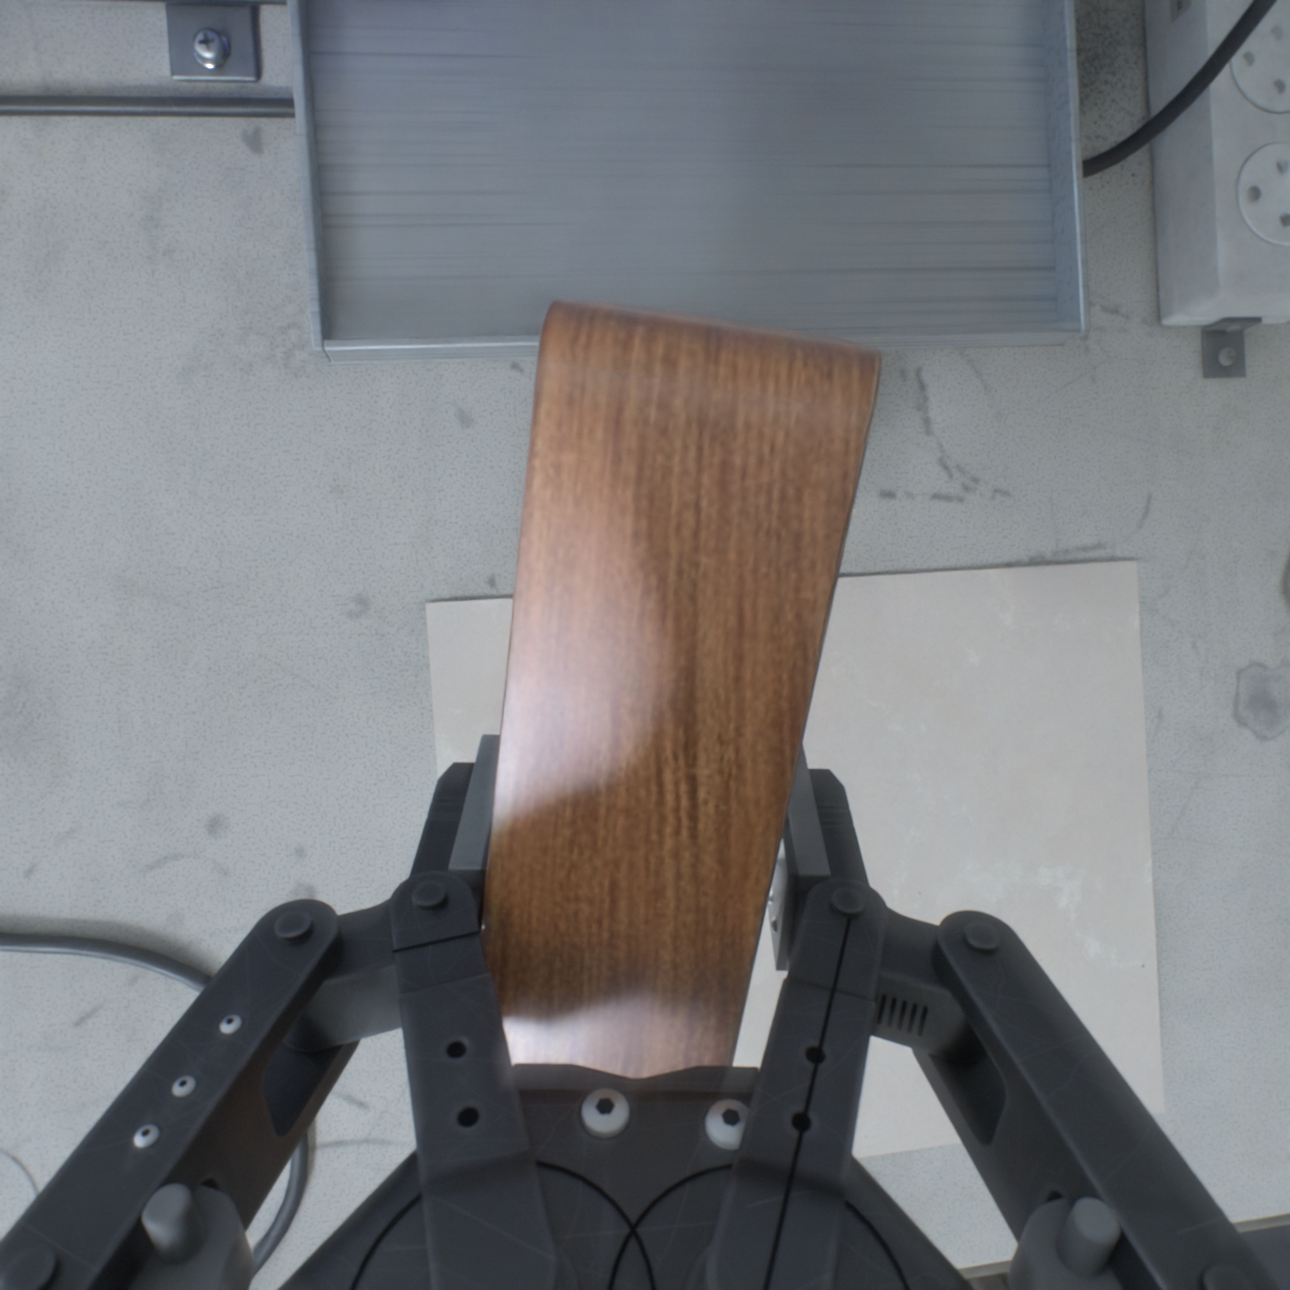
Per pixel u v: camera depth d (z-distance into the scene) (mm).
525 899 144
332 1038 143
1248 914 393
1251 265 351
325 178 271
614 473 122
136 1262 105
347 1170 344
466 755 346
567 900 143
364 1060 344
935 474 371
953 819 372
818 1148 107
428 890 143
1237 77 348
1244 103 350
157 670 332
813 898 145
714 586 125
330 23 271
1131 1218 106
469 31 276
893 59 294
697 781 135
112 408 329
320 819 341
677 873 140
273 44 334
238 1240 110
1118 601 381
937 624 370
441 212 276
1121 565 381
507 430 347
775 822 136
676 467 121
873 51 293
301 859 340
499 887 144
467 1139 107
